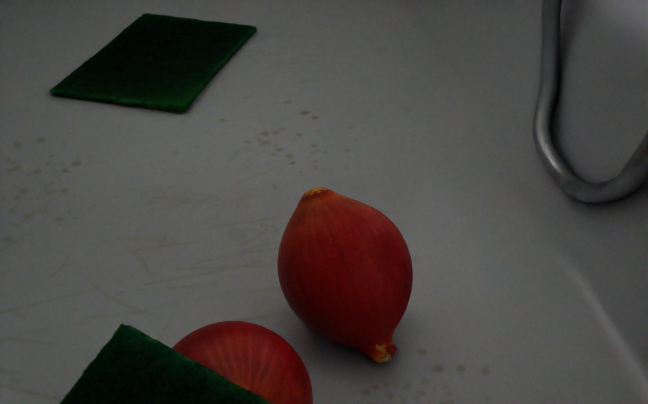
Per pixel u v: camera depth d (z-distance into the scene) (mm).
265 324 463
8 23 806
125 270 501
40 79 711
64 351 442
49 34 791
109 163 602
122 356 341
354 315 414
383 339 431
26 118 653
